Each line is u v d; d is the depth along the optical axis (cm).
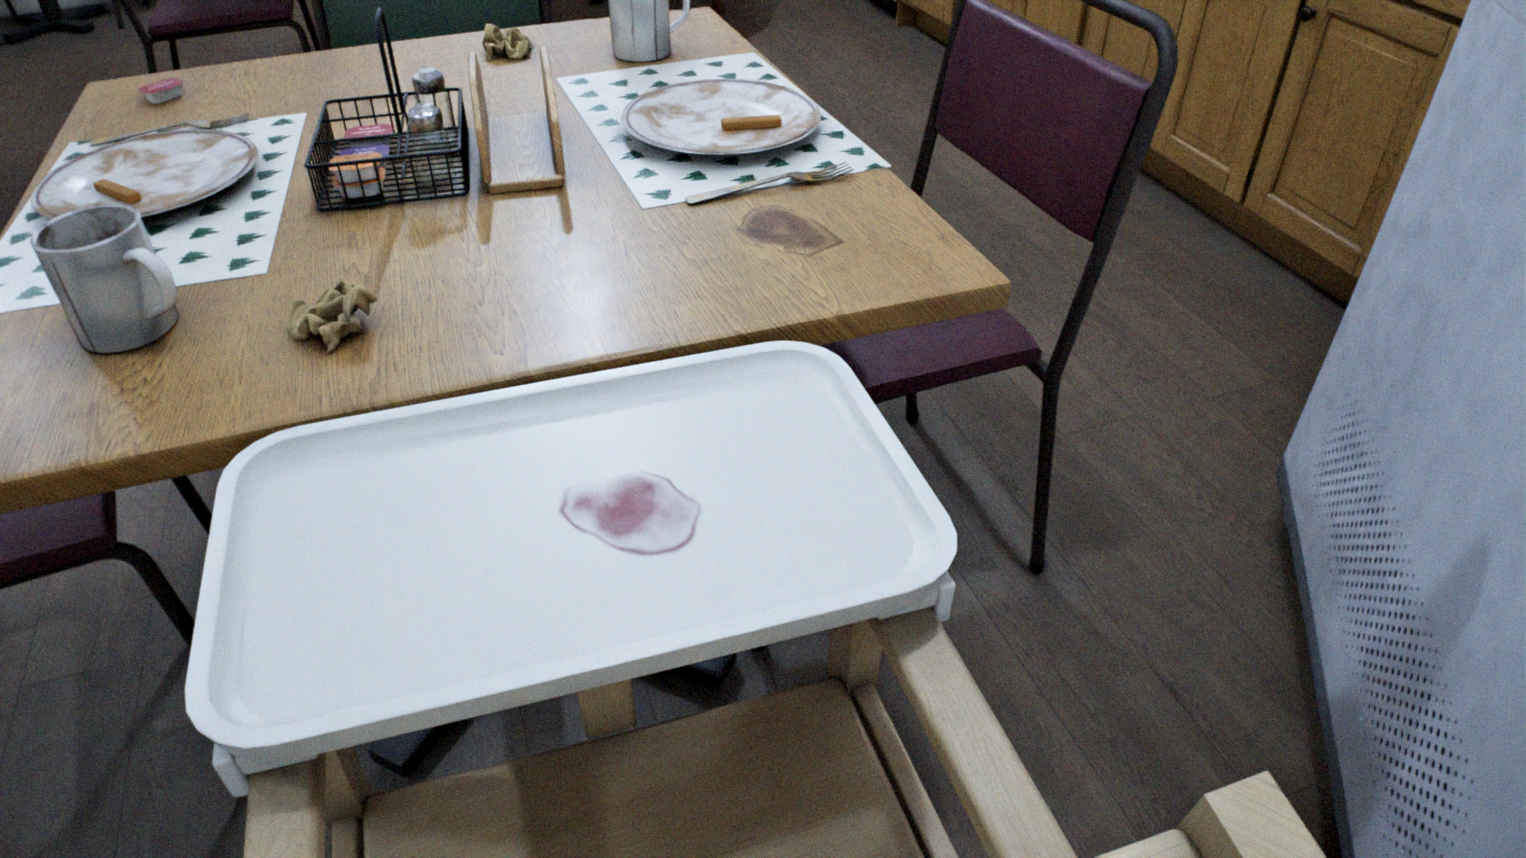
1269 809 31.0
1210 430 189.1
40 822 123.7
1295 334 215.9
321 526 62.5
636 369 73.7
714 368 75.1
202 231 94.2
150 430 70.1
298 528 62.3
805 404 72.7
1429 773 94.8
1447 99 118.8
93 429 70.2
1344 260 212.7
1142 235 251.9
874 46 370.4
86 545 103.8
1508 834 79.3
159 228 94.8
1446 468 103.8
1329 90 206.7
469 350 78.1
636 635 55.8
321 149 102.7
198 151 107.4
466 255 90.2
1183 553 163.3
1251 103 228.0
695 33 142.2
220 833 123.5
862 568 59.9
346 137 106.9
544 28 144.5
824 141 110.6
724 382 74.8
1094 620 152.1
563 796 69.4
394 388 74.1
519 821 67.8
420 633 55.8
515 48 133.1
